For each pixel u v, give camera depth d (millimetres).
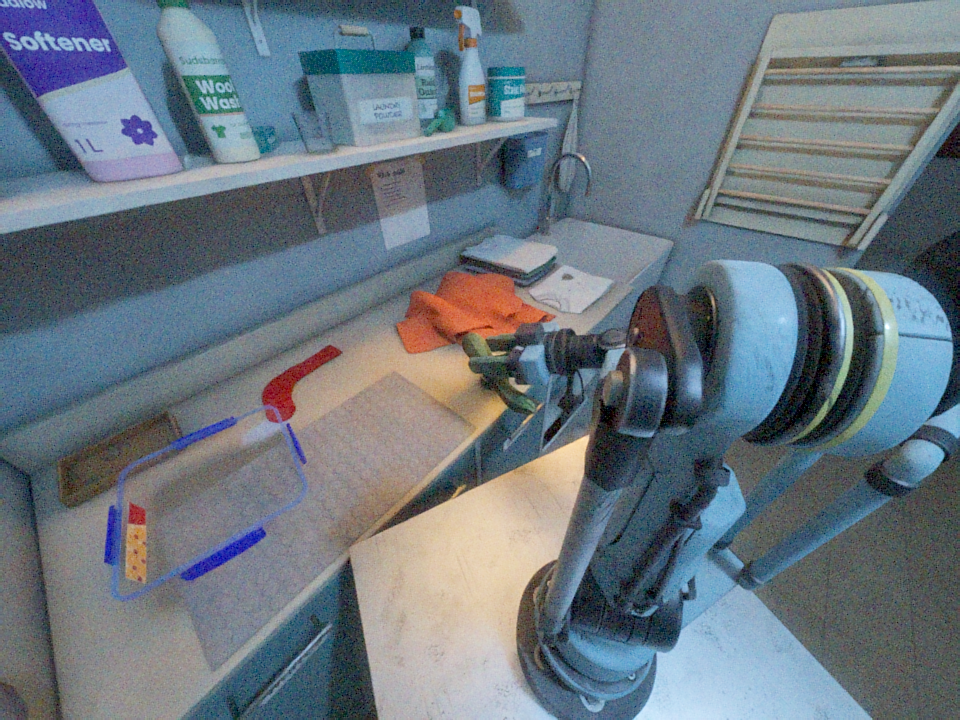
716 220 1435
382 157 683
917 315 97
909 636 1151
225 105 539
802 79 1099
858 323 100
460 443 694
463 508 554
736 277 110
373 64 655
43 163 541
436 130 882
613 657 284
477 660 410
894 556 1339
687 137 1372
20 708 344
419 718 374
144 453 684
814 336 101
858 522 1441
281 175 565
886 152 1062
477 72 891
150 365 751
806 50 1030
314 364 884
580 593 259
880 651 1122
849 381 100
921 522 1437
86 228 602
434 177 1118
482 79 913
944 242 107
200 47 495
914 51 915
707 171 1384
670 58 1288
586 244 1852
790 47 1082
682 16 1213
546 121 1020
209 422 748
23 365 612
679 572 198
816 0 1016
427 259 1199
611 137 1548
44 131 530
